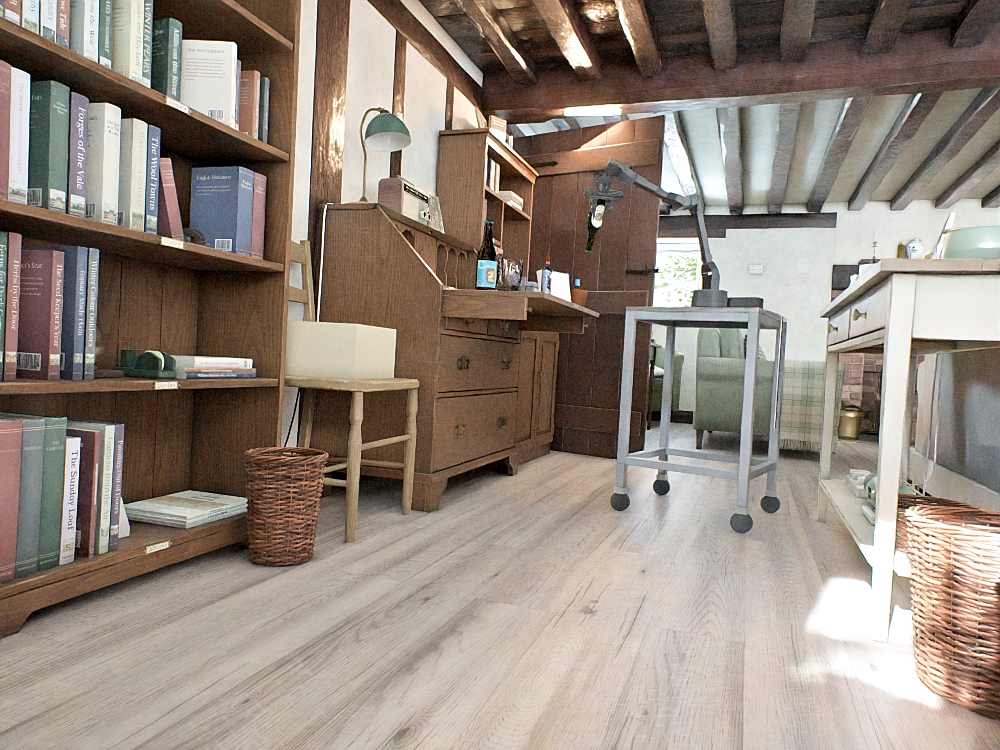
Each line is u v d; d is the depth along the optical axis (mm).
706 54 3577
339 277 2529
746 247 6736
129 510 1749
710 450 4737
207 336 2011
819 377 4444
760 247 6695
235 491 1980
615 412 3924
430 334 2410
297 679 1156
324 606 1482
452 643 1329
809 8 2934
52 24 1347
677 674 1255
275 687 1126
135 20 1514
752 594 1729
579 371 4076
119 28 1517
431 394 2409
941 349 2002
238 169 1827
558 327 3171
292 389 2496
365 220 2493
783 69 3458
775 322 2568
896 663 1372
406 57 3135
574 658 1294
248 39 1856
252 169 1958
